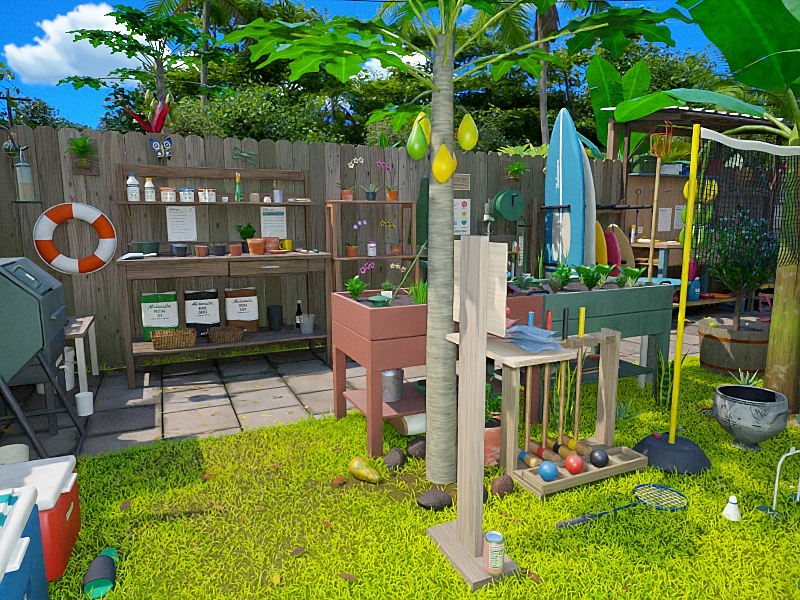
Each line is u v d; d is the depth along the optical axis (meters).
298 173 4.401
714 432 2.831
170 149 4.022
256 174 4.262
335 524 1.994
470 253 1.642
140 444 2.705
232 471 2.415
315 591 1.628
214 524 1.972
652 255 3.393
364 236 4.778
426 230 4.989
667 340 3.269
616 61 34.990
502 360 1.575
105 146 3.843
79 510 1.951
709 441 2.718
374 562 1.774
